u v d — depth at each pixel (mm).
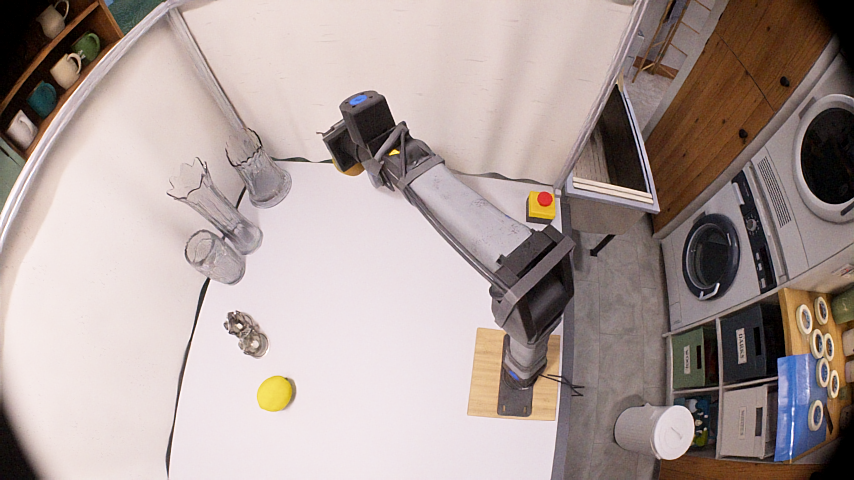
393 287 783
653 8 2046
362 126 426
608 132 1679
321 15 518
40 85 380
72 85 497
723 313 1074
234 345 717
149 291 580
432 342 723
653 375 1454
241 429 625
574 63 544
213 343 717
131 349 512
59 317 324
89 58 529
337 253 824
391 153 427
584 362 1519
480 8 482
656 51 2439
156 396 574
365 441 626
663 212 1680
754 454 648
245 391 667
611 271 1734
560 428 627
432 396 670
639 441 1104
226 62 627
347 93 710
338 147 548
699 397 1198
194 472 560
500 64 581
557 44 517
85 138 360
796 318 664
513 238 327
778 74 685
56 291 320
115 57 352
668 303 1628
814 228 622
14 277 226
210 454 588
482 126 748
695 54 1251
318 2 491
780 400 590
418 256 817
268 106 766
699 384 1137
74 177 348
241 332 695
